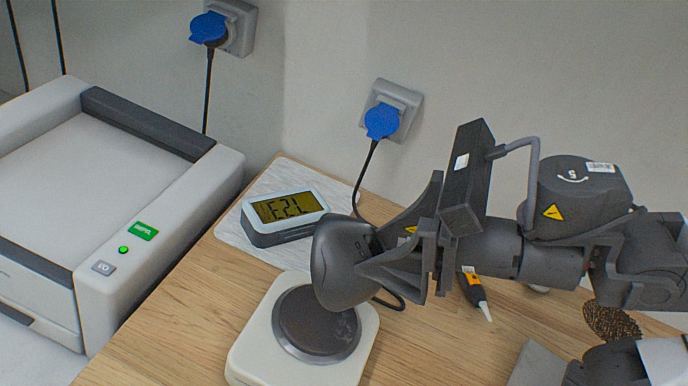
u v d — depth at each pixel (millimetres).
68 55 989
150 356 574
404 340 678
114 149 815
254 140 941
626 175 722
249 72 856
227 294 662
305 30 772
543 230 397
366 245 502
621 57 636
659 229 418
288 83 840
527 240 425
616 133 693
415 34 714
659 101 650
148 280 664
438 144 803
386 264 480
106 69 974
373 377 625
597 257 431
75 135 816
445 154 809
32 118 768
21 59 928
